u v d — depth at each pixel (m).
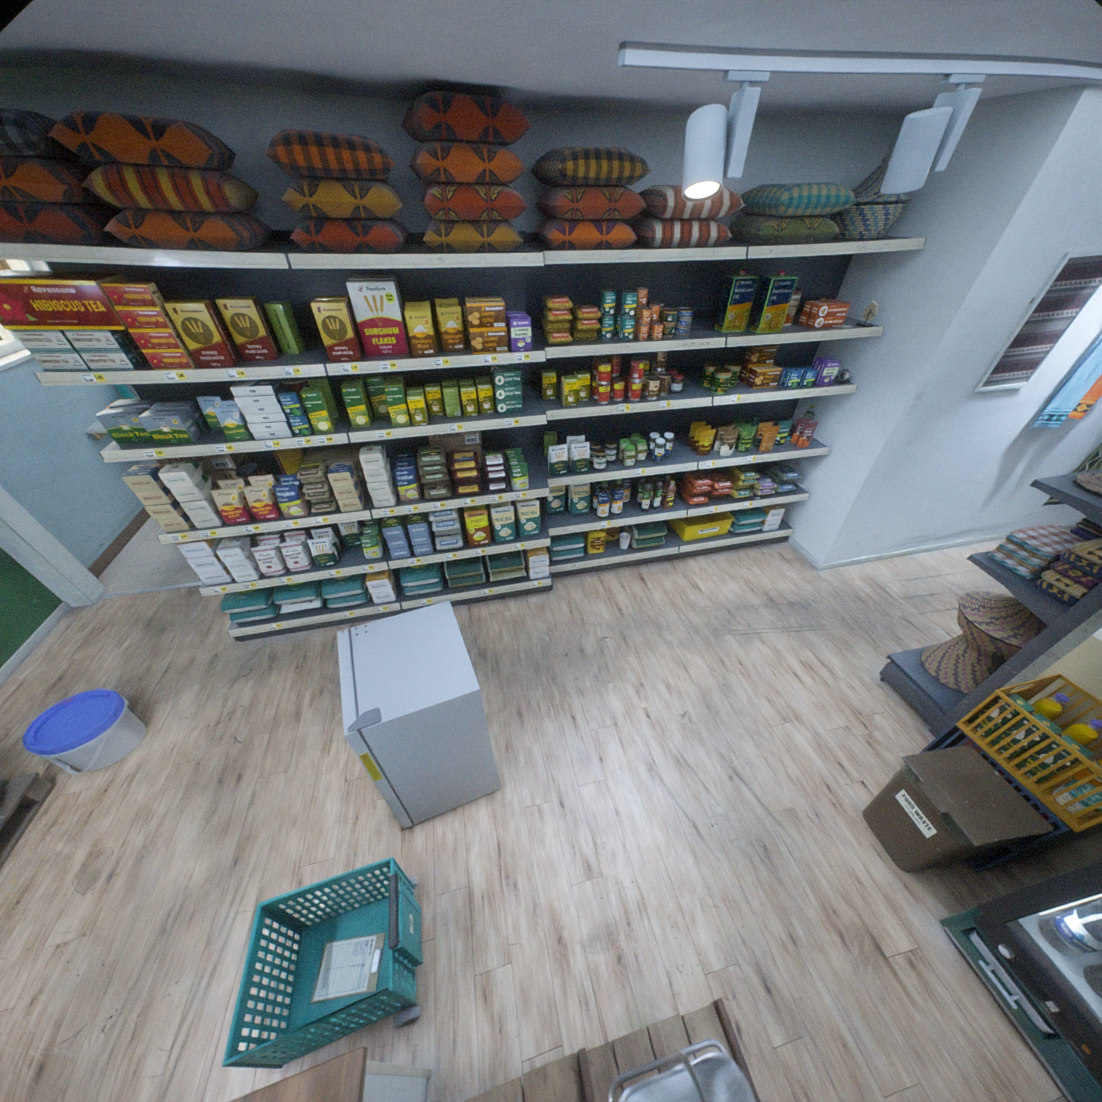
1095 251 2.203
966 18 1.007
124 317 1.719
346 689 1.552
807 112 2.199
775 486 3.200
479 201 1.731
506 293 2.371
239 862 1.897
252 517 2.334
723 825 2.011
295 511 2.315
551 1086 0.924
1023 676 1.901
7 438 2.829
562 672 2.640
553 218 2.022
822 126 2.333
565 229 1.920
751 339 2.397
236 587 2.490
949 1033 1.565
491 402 2.330
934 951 1.715
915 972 1.670
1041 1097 1.469
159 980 1.643
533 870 1.872
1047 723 1.642
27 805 2.070
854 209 2.233
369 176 1.628
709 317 2.716
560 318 2.129
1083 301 2.380
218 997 1.605
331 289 2.183
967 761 1.752
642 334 2.285
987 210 2.092
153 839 1.969
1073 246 2.177
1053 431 2.992
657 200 1.966
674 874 1.867
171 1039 1.539
